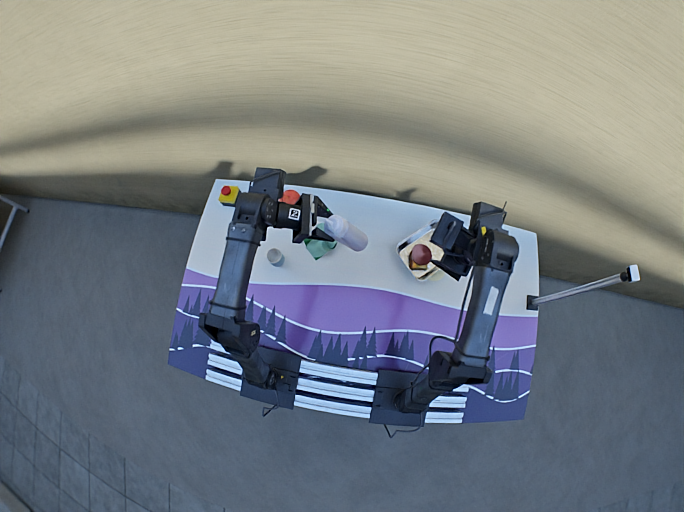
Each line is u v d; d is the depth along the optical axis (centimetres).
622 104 36.2
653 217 66.1
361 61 54.4
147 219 185.3
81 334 156.6
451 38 41.9
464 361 40.8
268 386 68.0
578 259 130.0
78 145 92.8
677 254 79.8
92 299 165.7
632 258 104.0
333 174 110.1
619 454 125.2
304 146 94.0
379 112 71.6
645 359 149.5
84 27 33.9
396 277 94.2
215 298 43.8
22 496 98.6
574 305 167.4
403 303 91.8
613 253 107.6
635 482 113.3
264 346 87.6
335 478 137.5
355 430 147.6
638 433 128.6
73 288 167.7
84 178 135.8
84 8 29.1
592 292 170.0
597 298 168.4
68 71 46.3
